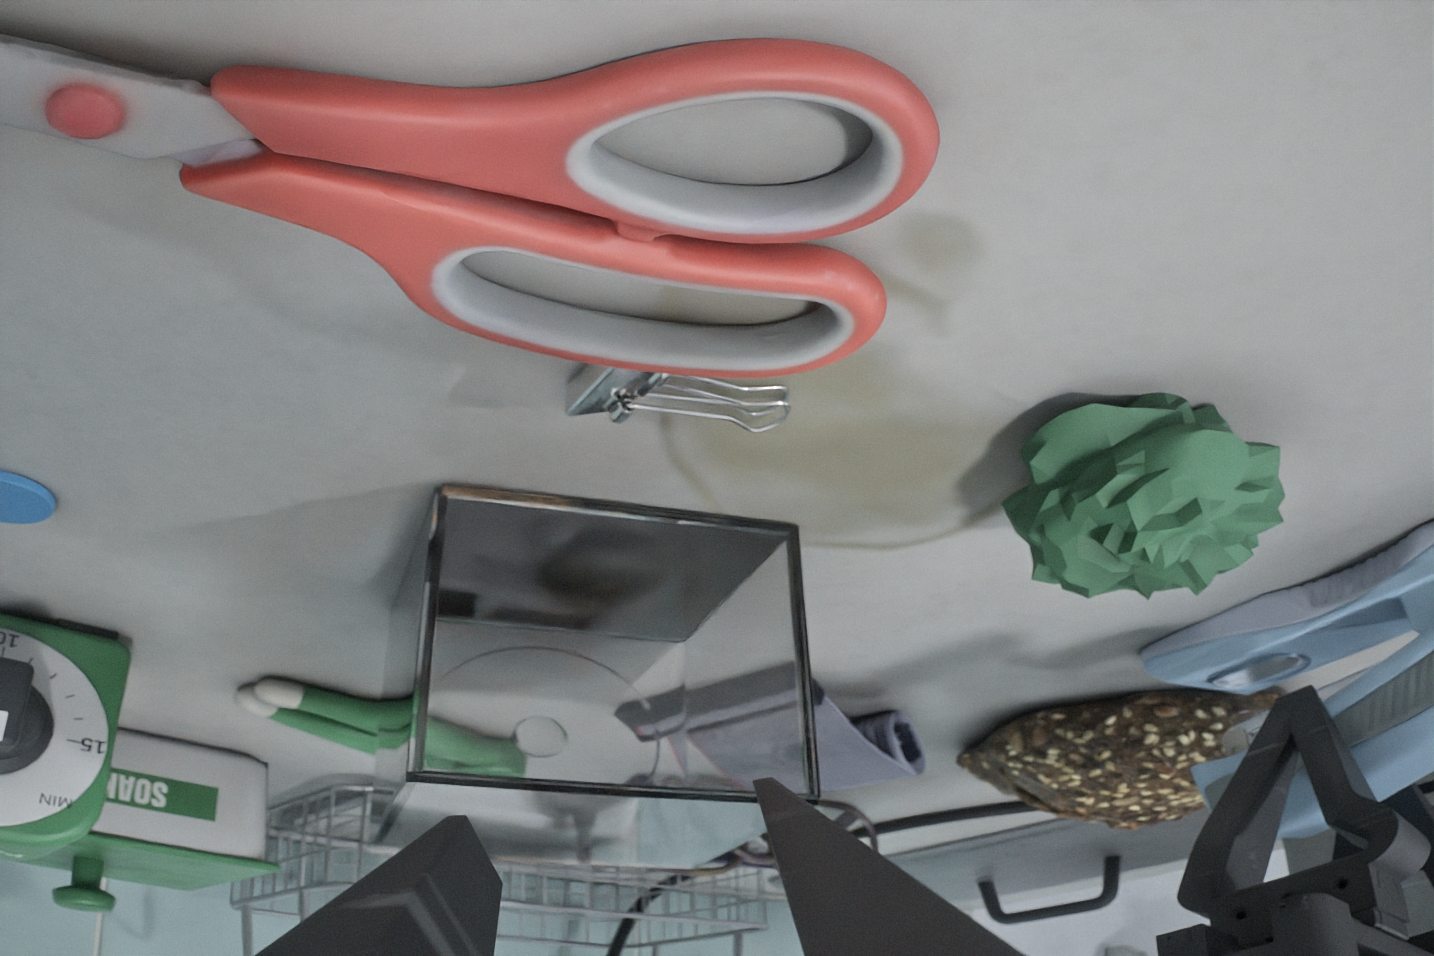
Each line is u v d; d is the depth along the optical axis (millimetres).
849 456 250
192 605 317
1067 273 197
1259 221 183
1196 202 180
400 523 275
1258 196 178
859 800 523
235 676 368
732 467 254
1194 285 199
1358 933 212
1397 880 238
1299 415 238
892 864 80
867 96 148
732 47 146
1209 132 165
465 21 147
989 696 395
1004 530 284
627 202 166
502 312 192
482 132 153
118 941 492
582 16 147
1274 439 247
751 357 202
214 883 454
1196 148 169
